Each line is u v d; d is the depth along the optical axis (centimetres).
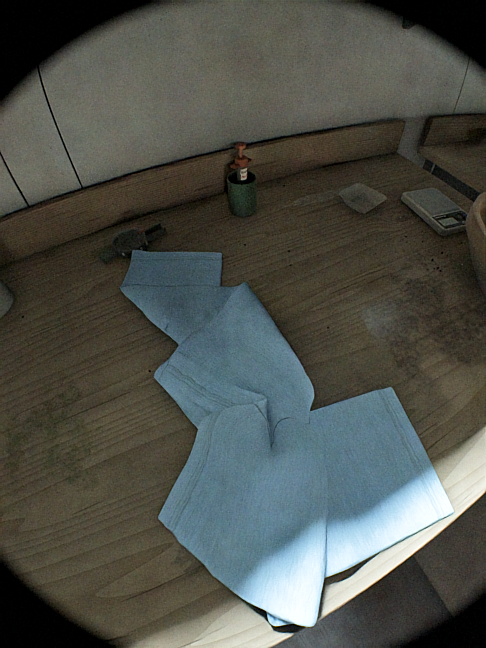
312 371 43.0
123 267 55.0
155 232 58.4
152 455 36.2
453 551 96.2
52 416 38.7
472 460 35.6
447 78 73.3
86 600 26.8
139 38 41.3
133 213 62.3
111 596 27.4
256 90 57.1
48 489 33.4
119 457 36.0
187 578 28.9
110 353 44.5
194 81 50.9
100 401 40.1
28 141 44.9
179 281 52.3
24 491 33.0
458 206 64.8
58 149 48.5
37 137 45.2
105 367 43.1
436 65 68.5
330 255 57.0
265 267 55.0
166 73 47.7
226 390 39.6
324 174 74.6
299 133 69.2
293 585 26.4
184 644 25.1
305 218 63.6
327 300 50.6
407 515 31.9
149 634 25.4
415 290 52.1
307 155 71.6
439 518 31.7
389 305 50.0
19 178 48.4
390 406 39.4
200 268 54.1
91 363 43.5
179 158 61.0
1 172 45.9
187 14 41.3
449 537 99.1
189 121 56.2
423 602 86.7
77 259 56.4
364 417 38.6
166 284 51.9
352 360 44.0
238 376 41.2
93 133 49.6
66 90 42.2
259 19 46.5
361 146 76.7
